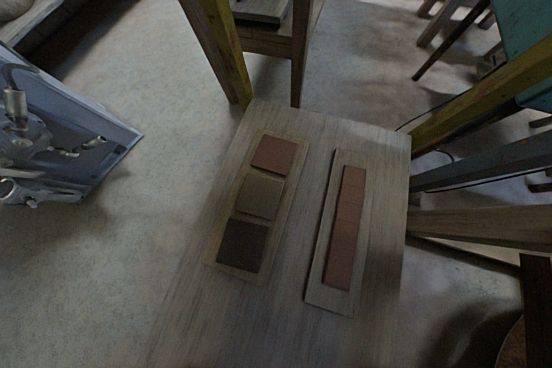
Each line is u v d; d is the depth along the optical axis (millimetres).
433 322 459
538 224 202
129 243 555
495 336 442
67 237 567
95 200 608
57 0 674
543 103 272
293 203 363
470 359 428
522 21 312
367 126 418
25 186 419
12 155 374
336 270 297
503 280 484
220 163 638
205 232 349
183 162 645
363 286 309
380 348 278
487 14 809
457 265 503
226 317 300
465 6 916
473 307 466
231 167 394
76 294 509
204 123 700
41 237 570
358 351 278
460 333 448
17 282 523
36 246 560
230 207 350
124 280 519
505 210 241
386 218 346
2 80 333
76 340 469
